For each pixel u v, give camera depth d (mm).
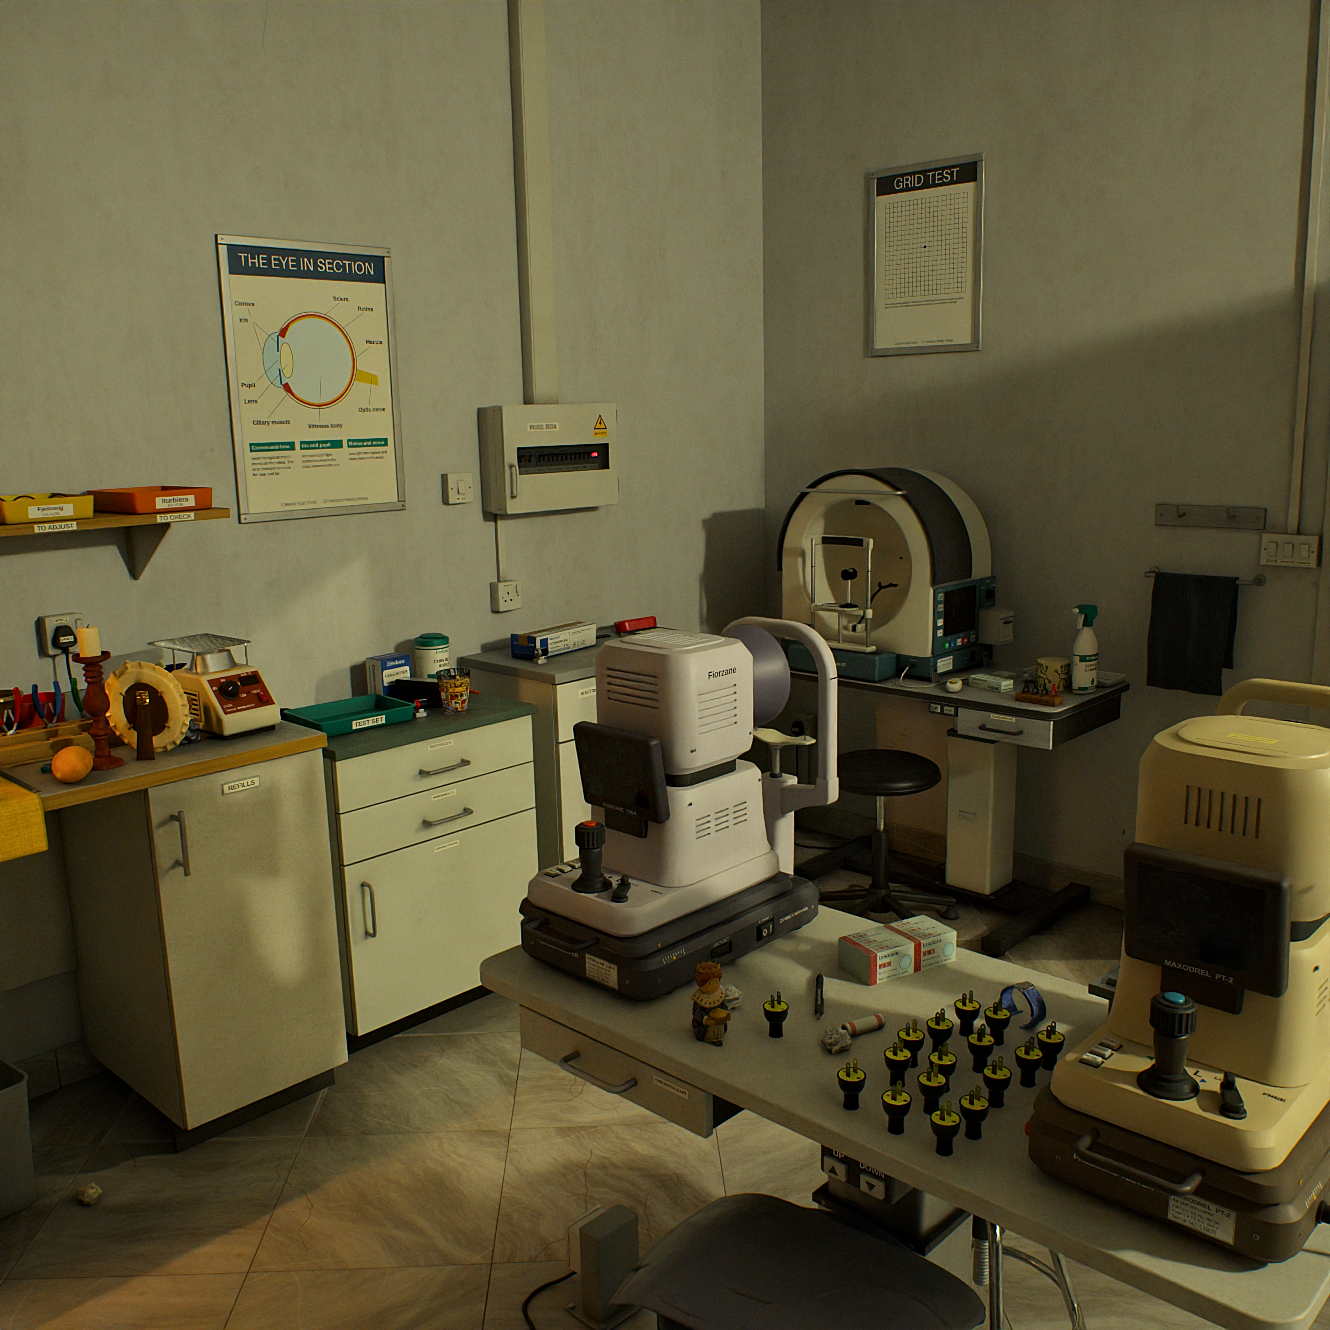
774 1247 1515
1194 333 3472
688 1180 2566
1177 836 1250
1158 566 3653
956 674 3850
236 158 3013
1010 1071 1426
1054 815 4019
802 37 4191
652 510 4210
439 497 3575
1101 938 3685
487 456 3634
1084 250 3649
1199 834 1234
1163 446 3585
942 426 4071
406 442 3471
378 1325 2164
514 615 3832
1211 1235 1155
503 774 3281
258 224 3076
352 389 3320
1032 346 3811
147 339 2914
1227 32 3279
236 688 2692
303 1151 2695
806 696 4646
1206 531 3540
